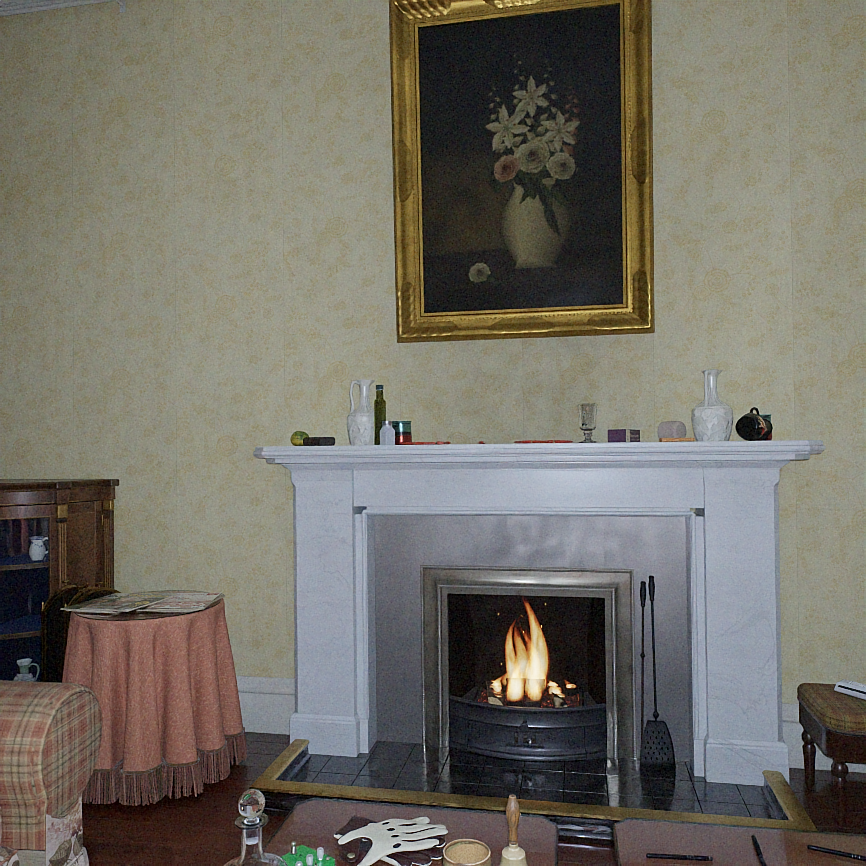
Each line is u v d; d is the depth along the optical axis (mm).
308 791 2532
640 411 3009
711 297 2962
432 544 3104
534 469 2890
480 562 3065
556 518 3009
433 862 1465
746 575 2717
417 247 3124
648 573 2938
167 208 3418
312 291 3280
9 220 3575
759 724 2703
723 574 2732
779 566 2715
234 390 3345
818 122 2894
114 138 3473
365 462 2890
